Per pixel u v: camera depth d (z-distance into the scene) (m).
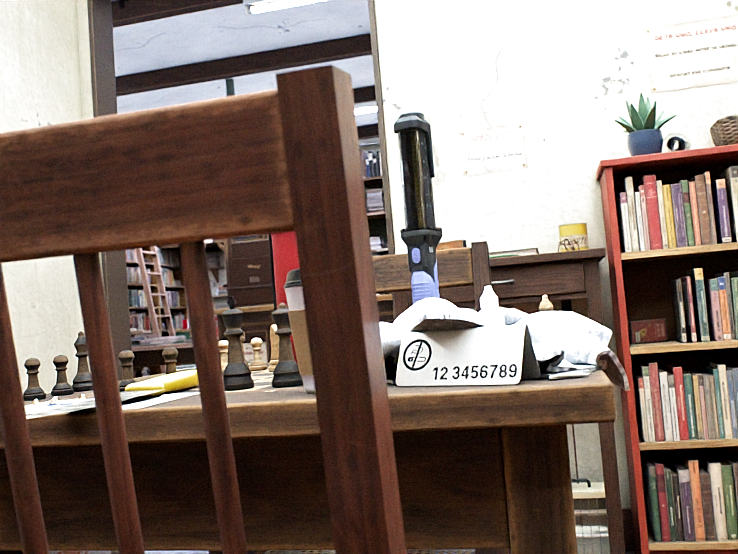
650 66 2.523
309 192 0.382
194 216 0.408
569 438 2.540
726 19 2.473
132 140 0.410
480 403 0.589
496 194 2.628
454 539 0.634
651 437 2.265
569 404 0.574
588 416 0.570
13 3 2.667
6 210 0.433
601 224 2.542
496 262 2.214
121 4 3.144
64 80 2.923
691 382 2.253
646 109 2.363
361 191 0.408
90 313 0.431
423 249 1.086
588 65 2.572
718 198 2.247
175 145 0.405
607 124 2.550
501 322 0.721
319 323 0.389
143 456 0.703
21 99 2.666
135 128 0.409
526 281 2.214
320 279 0.386
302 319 0.665
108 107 3.074
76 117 2.979
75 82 2.993
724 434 2.219
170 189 0.409
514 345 0.623
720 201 2.245
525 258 2.195
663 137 2.507
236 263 5.129
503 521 0.625
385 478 0.401
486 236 2.630
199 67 6.917
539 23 2.616
